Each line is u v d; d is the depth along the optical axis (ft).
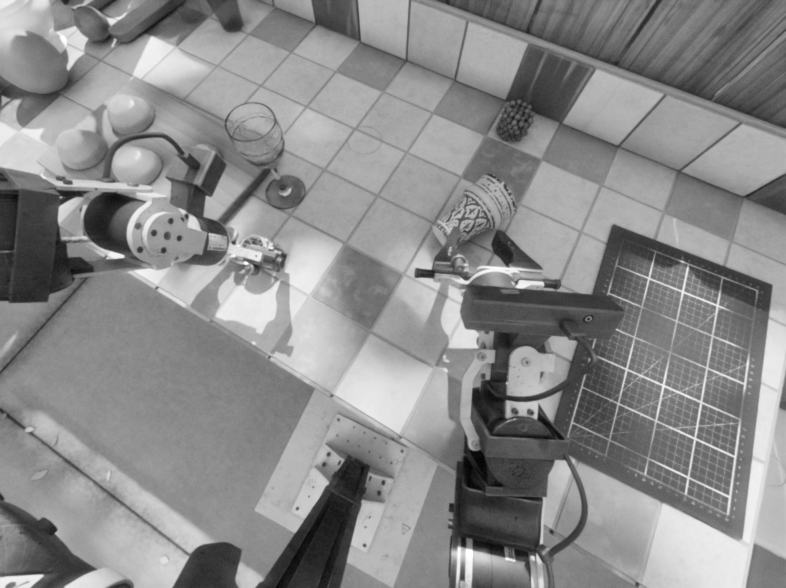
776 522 2.793
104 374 4.362
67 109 1.970
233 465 4.014
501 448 0.910
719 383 1.446
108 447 4.083
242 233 1.703
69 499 3.907
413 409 1.431
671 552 1.261
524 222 1.716
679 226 1.704
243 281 1.619
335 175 1.817
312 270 1.636
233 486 3.943
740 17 1.298
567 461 0.910
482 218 1.513
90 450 4.073
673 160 1.771
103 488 3.964
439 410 1.426
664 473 1.336
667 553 1.260
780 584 3.620
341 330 1.540
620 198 1.759
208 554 0.686
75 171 1.757
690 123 1.588
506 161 1.837
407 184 1.793
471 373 0.963
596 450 1.364
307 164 1.838
